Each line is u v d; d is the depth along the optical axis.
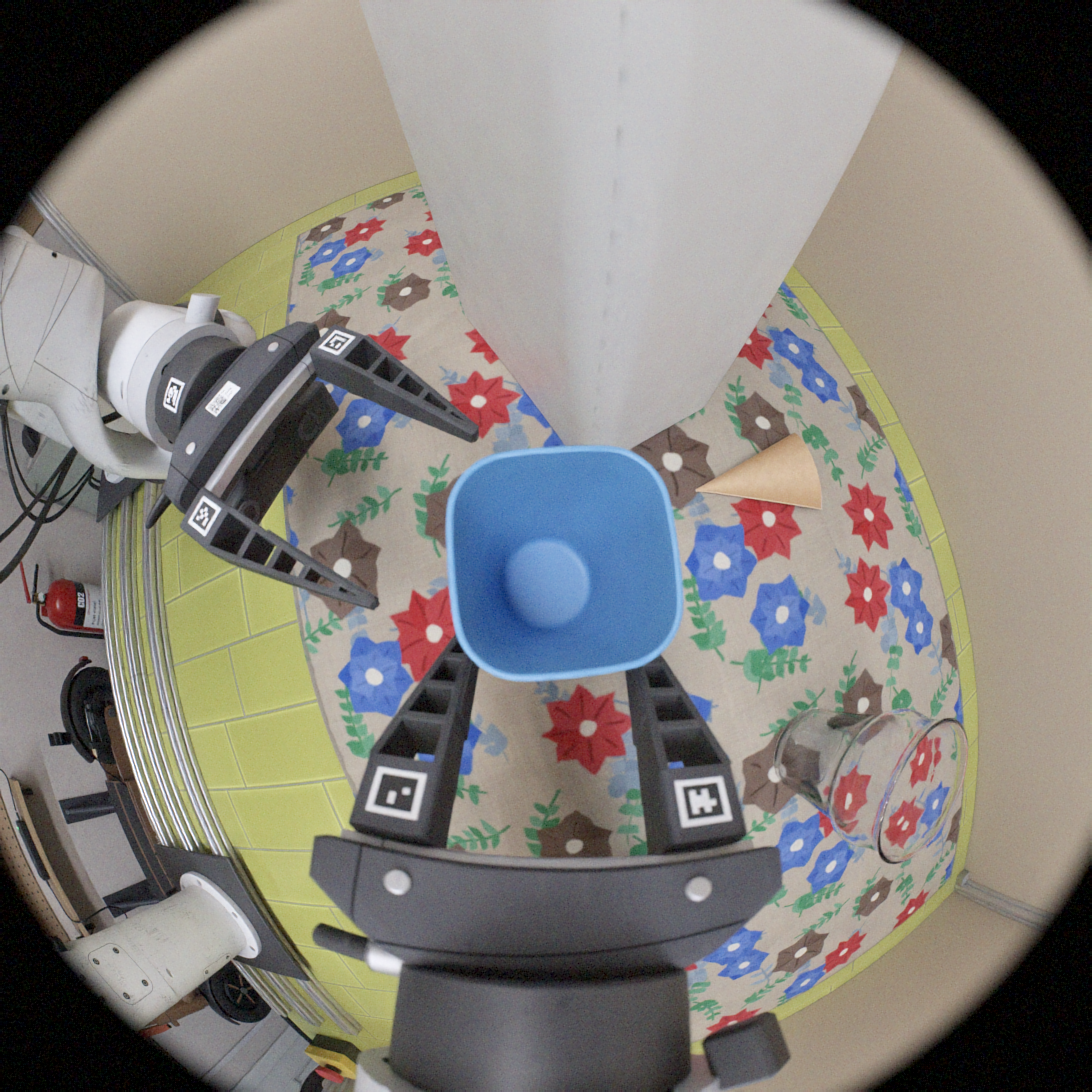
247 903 0.213
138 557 0.315
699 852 0.077
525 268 0.160
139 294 0.338
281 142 0.262
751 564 0.295
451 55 0.056
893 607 0.282
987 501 0.222
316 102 0.221
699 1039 0.180
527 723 0.278
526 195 0.111
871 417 0.320
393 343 0.346
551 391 0.254
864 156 0.153
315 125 0.264
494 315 0.257
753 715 0.272
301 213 0.418
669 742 0.110
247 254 0.417
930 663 0.268
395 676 0.286
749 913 0.052
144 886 0.404
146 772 0.257
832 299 0.338
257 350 0.144
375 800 0.082
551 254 0.131
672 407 0.273
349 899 0.054
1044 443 0.127
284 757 0.273
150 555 0.294
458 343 0.342
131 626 0.282
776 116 0.053
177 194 0.225
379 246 0.384
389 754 0.101
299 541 0.309
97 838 0.346
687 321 0.168
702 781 0.089
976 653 0.259
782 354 0.335
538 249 0.136
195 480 0.129
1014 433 0.163
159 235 0.269
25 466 0.393
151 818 0.231
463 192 0.149
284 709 0.282
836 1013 0.128
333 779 0.270
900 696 0.265
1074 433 0.085
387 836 0.079
